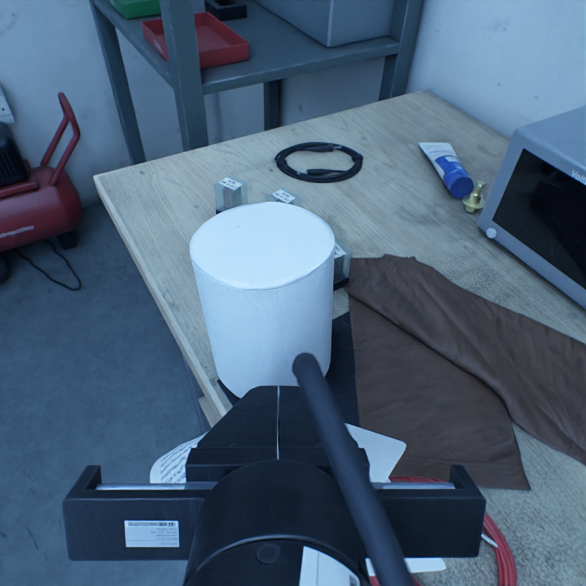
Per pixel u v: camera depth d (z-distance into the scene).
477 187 0.681
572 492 0.429
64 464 1.286
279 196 0.624
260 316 0.373
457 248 0.651
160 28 0.919
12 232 1.618
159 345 1.563
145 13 0.989
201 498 0.164
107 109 1.827
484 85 0.873
